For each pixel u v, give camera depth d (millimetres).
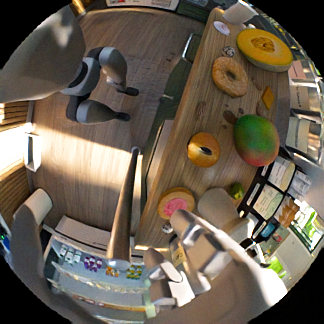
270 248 1518
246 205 259
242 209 268
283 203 203
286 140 192
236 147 184
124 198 398
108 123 999
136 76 889
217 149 192
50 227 1332
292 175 175
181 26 683
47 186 1095
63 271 631
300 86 93
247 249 112
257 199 231
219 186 251
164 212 232
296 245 748
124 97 943
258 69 165
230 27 116
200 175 234
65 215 1265
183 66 378
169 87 596
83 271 921
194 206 259
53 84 129
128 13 516
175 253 233
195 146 185
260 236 254
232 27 114
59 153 1005
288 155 211
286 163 183
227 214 175
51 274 551
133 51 785
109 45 712
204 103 179
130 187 478
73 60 139
